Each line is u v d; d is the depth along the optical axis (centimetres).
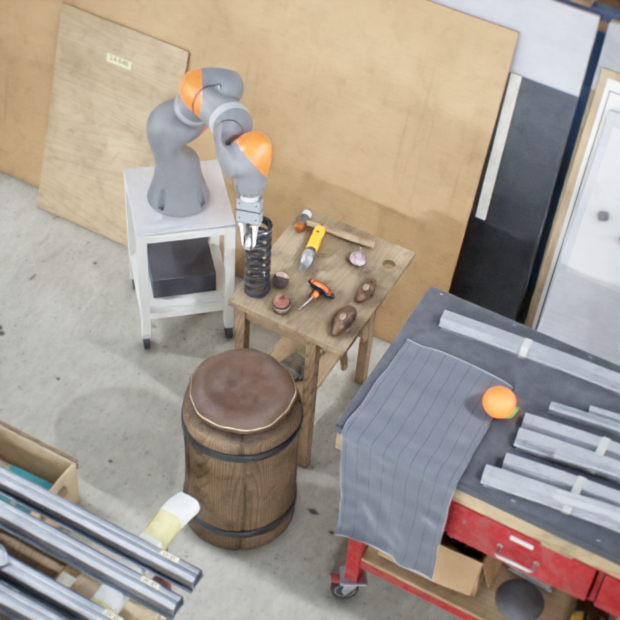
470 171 499.4
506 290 528.6
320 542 485.6
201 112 436.4
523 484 381.5
